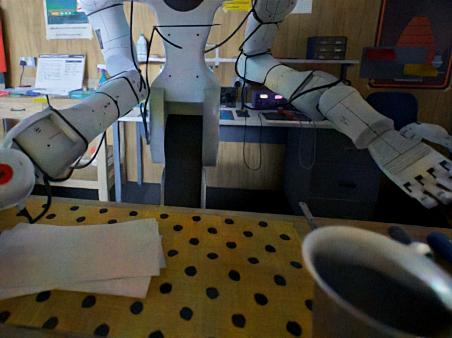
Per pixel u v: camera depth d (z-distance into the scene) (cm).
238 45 207.7
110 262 38.5
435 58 192.4
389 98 192.2
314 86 59.0
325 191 160.3
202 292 34.4
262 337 29.1
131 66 69.9
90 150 241.2
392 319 20.7
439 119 199.9
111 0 66.2
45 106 187.9
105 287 34.7
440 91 196.2
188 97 71.5
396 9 189.5
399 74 197.0
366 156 153.4
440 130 40.4
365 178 155.9
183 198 75.1
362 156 153.6
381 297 21.2
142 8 211.4
